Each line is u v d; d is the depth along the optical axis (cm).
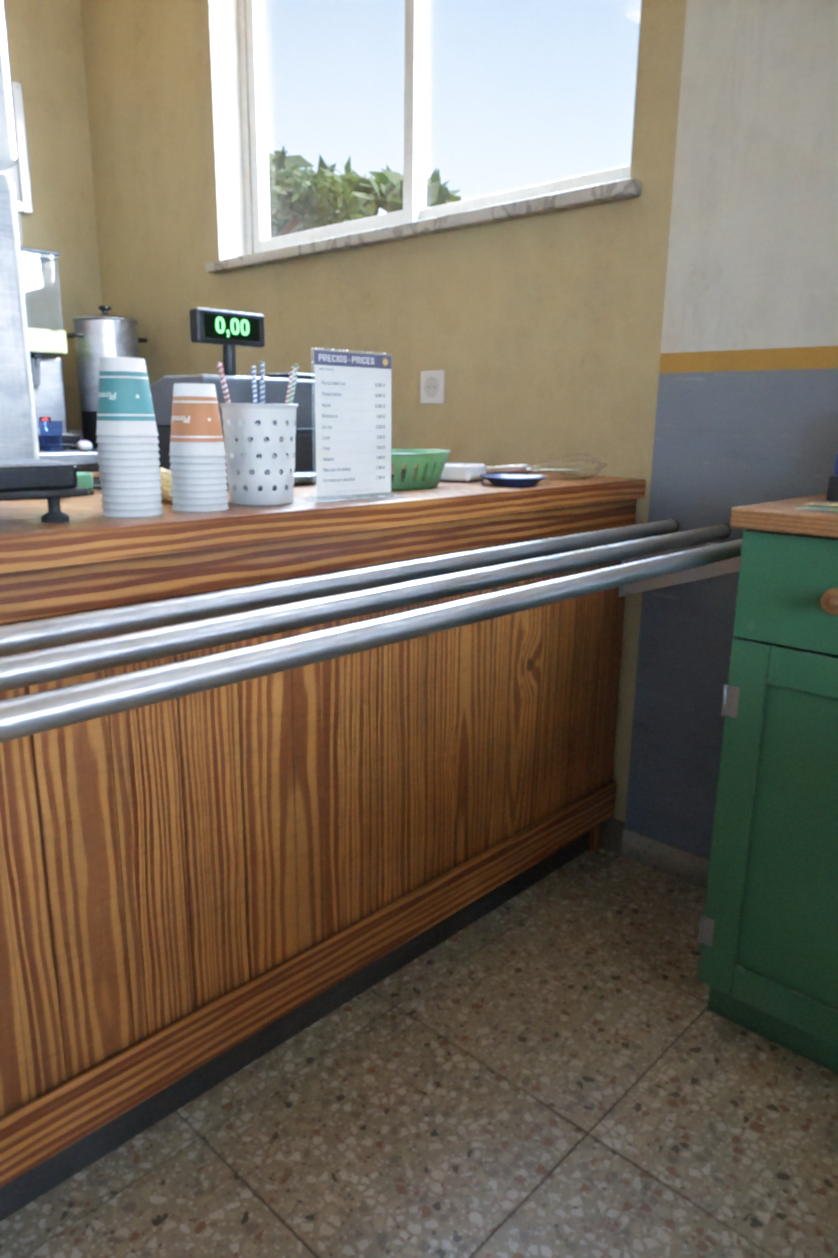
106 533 98.5
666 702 192.9
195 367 298.6
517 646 166.3
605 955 168.7
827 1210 114.7
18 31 298.1
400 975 161.9
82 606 99.8
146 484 106.9
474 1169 120.4
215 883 122.7
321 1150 123.2
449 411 222.6
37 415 289.3
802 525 120.5
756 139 160.2
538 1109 131.0
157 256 303.4
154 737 111.2
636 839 203.7
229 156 274.8
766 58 156.7
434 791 155.5
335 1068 138.7
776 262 161.4
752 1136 126.5
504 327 206.3
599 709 193.6
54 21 305.8
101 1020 112.9
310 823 134.3
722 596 179.6
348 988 153.8
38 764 100.6
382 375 132.9
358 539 129.5
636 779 201.7
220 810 121.1
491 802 169.2
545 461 204.6
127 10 291.4
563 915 182.1
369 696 138.9
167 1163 120.8
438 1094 133.6
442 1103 131.9
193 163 280.2
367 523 127.9
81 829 106.0
